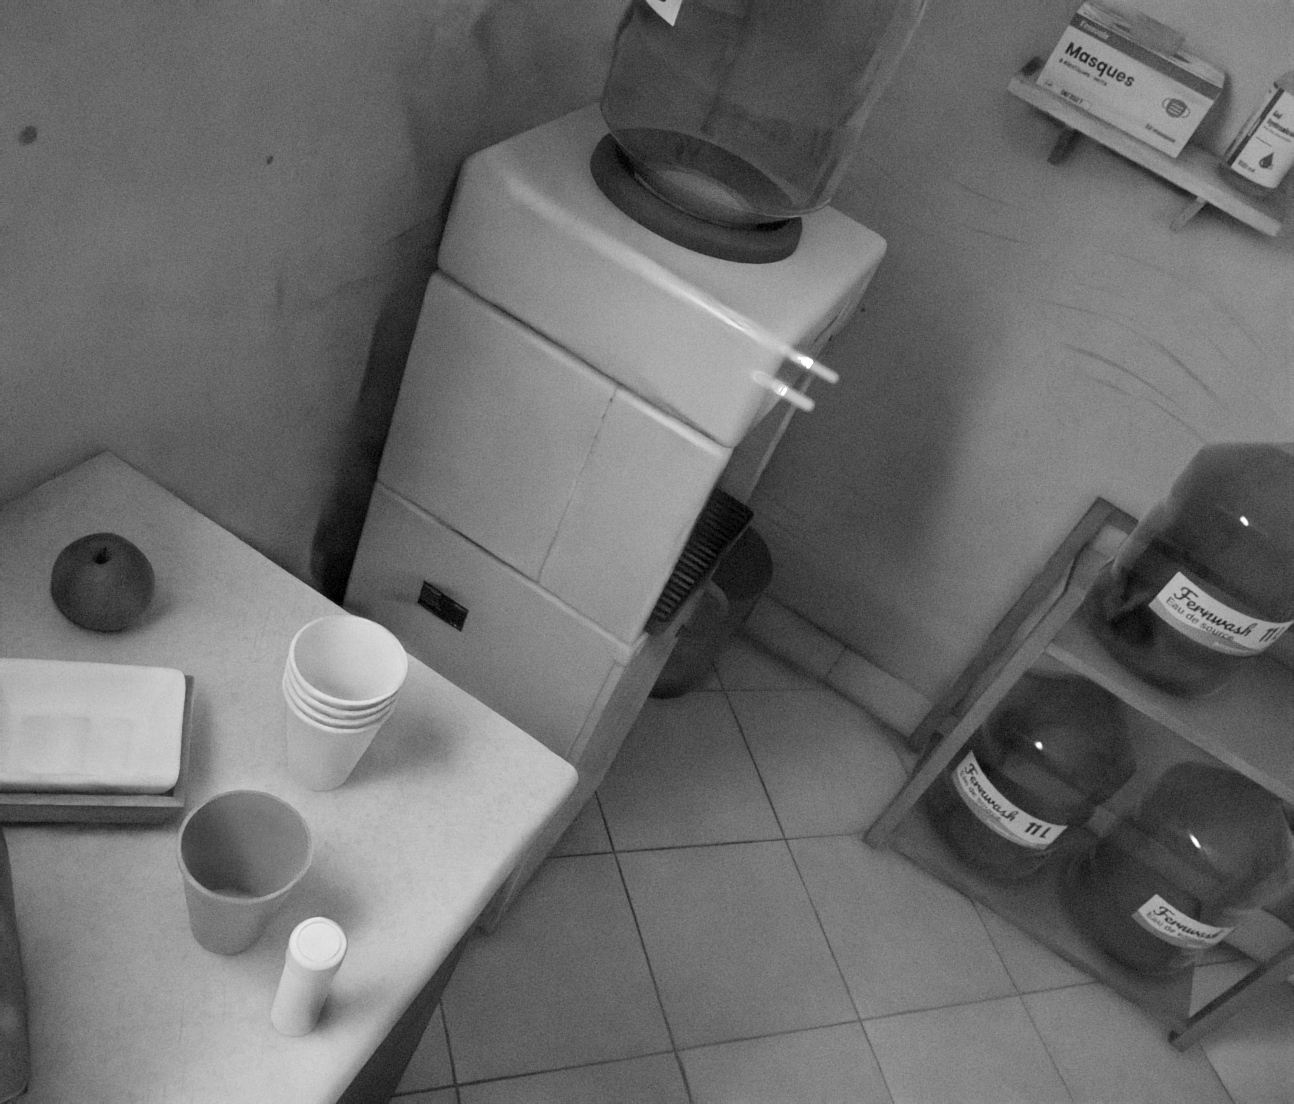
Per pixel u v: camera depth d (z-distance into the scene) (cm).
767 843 189.7
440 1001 153.1
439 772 81.7
